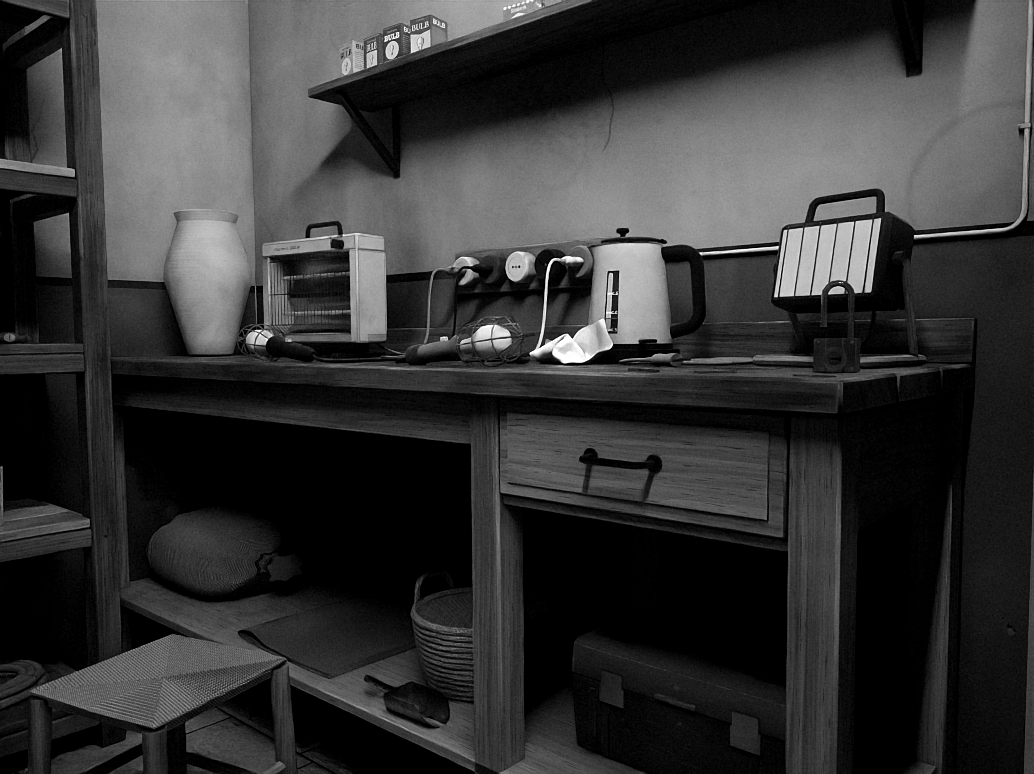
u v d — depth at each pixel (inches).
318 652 69.45
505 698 50.62
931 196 52.22
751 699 45.26
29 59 77.90
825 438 36.29
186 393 74.63
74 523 70.85
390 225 86.31
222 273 86.87
